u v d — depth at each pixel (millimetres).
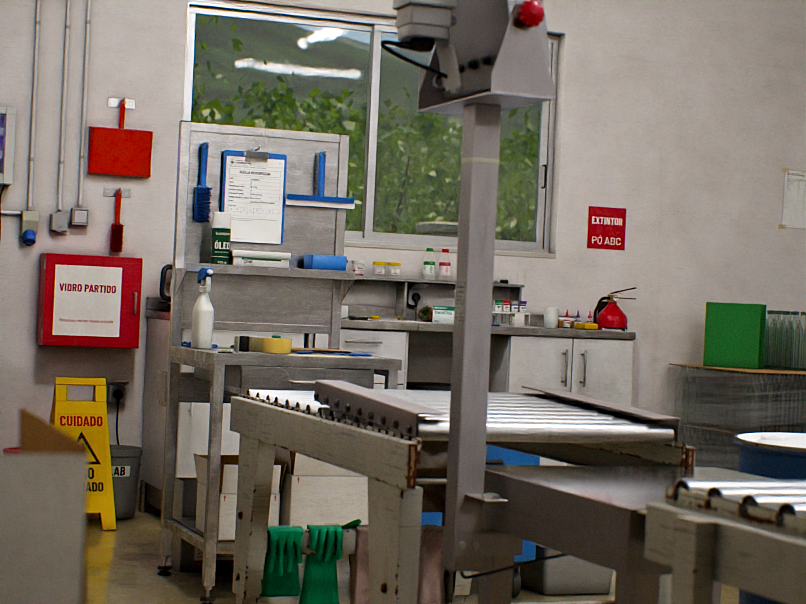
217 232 5815
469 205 2973
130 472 7293
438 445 4385
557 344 7709
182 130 5893
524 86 2846
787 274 8848
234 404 4325
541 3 2860
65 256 7352
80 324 7380
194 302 5932
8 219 7430
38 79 7465
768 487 2414
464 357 2972
